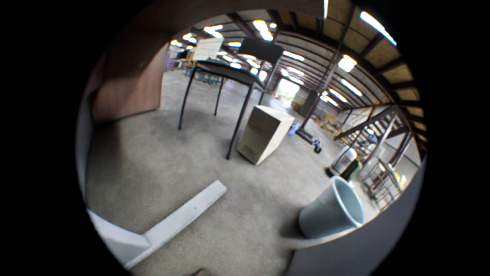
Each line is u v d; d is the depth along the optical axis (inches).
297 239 12.35
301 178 28.00
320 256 5.78
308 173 31.82
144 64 12.29
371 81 117.75
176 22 7.06
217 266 6.32
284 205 18.31
